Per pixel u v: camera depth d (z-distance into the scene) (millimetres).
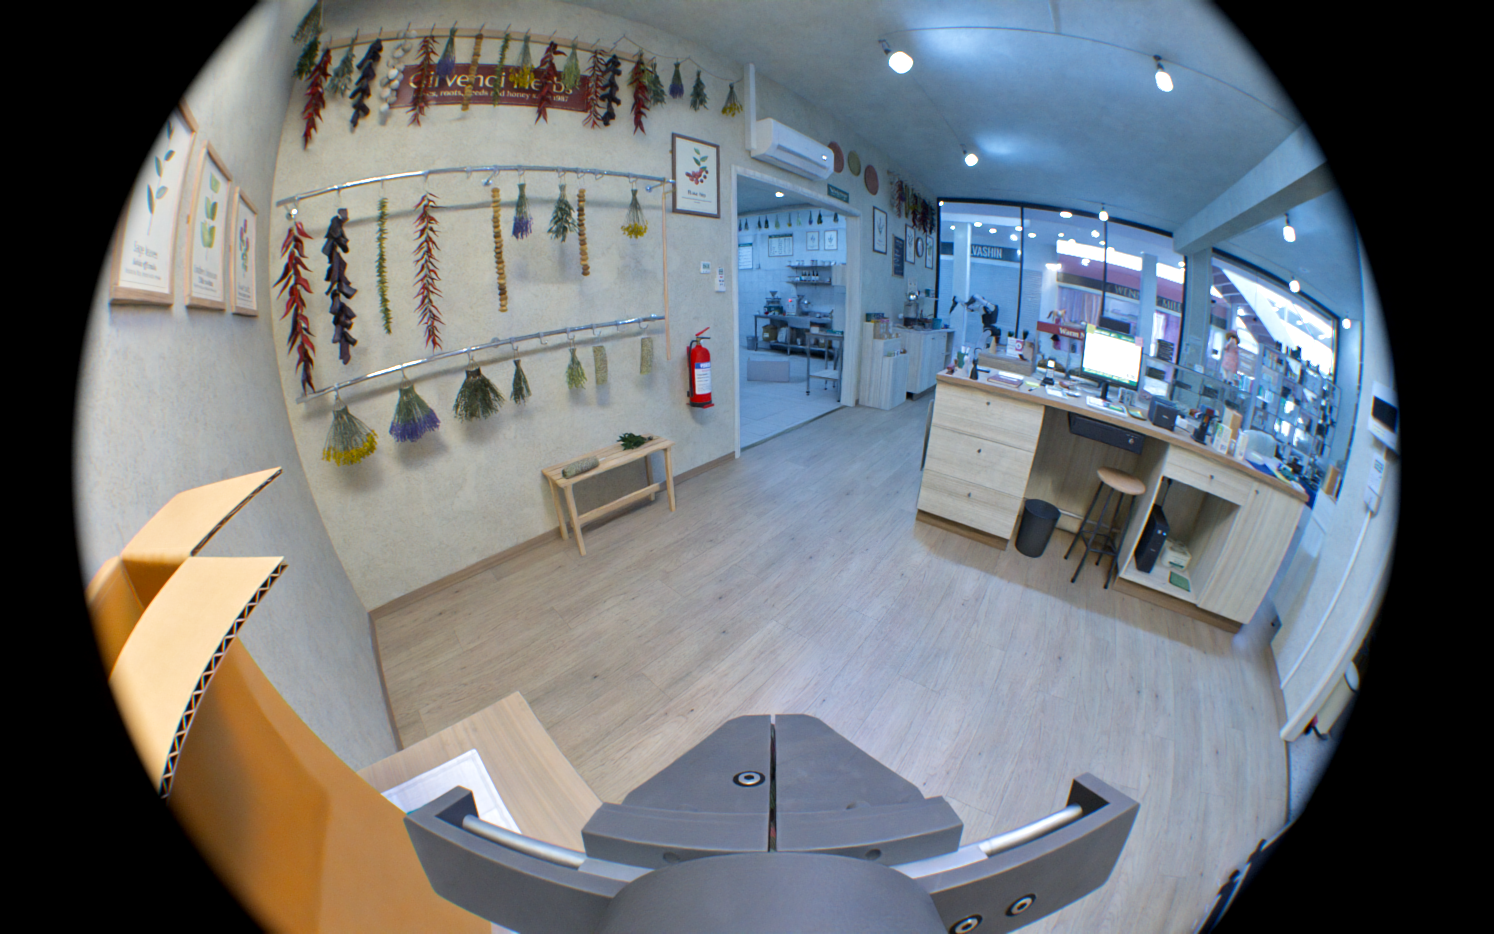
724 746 104
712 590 1859
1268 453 1580
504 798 256
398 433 1317
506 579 1867
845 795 72
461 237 1390
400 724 981
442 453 1625
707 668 1437
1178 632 1120
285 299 841
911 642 1497
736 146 2356
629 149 1830
